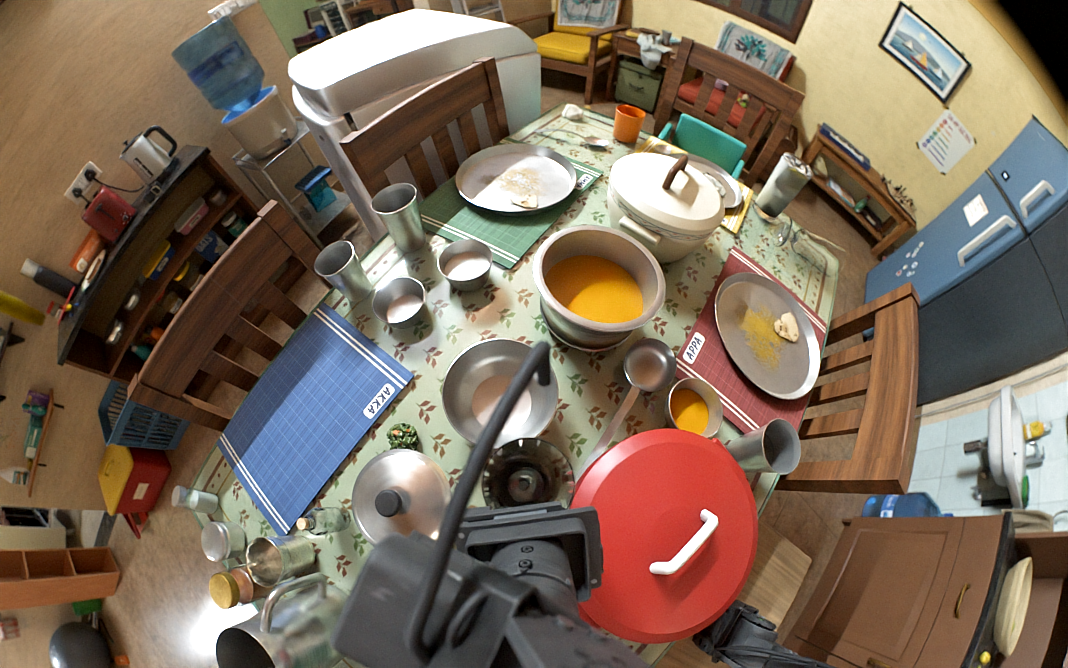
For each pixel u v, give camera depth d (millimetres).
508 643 96
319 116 551
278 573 418
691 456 302
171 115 623
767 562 463
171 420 1355
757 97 430
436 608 108
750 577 465
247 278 439
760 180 1269
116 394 1200
